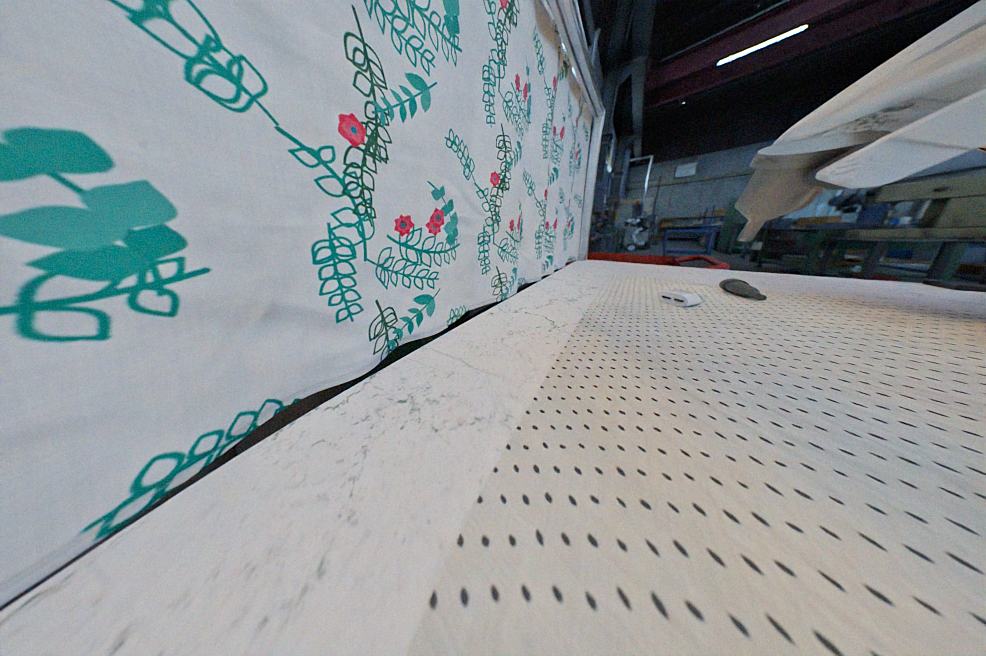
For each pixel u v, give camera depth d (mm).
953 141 127
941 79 141
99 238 116
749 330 332
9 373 108
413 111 254
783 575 116
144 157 124
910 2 6231
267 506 130
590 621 97
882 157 134
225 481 143
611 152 9029
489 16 340
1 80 104
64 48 112
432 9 255
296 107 173
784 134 215
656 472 144
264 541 118
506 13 365
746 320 365
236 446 928
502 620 96
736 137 12195
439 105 275
